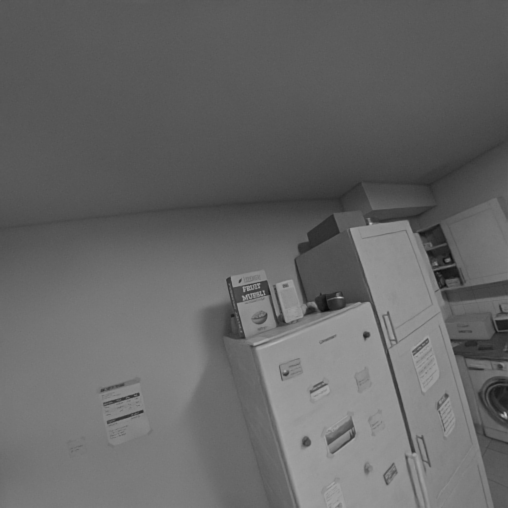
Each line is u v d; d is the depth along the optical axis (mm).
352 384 789
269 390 670
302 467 621
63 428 812
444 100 952
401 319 1050
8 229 955
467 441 992
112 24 405
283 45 572
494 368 1493
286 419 657
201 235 1394
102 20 391
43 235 1023
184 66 559
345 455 686
